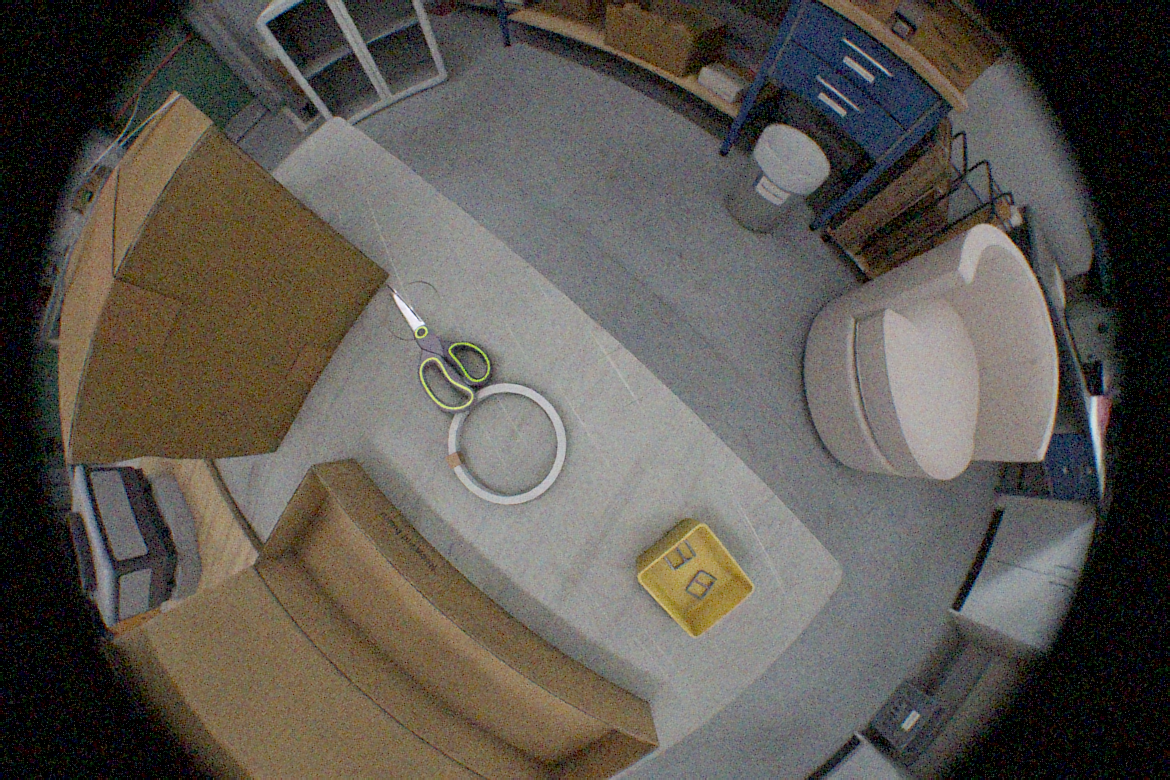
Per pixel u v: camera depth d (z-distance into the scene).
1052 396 0.343
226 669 0.119
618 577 0.292
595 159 1.251
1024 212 0.495
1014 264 0.402
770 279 1.165
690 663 0.273
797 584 0.285
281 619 0.202
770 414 1.086
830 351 0.914
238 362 0.207
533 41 1.436
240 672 0.128
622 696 0.253
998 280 0.477
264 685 0.136
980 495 0.990
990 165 0.535
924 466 0.615
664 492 0.305
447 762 0.183
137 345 0.102
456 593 0.256
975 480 1.007
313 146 0.386
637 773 0.834
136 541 0.163
